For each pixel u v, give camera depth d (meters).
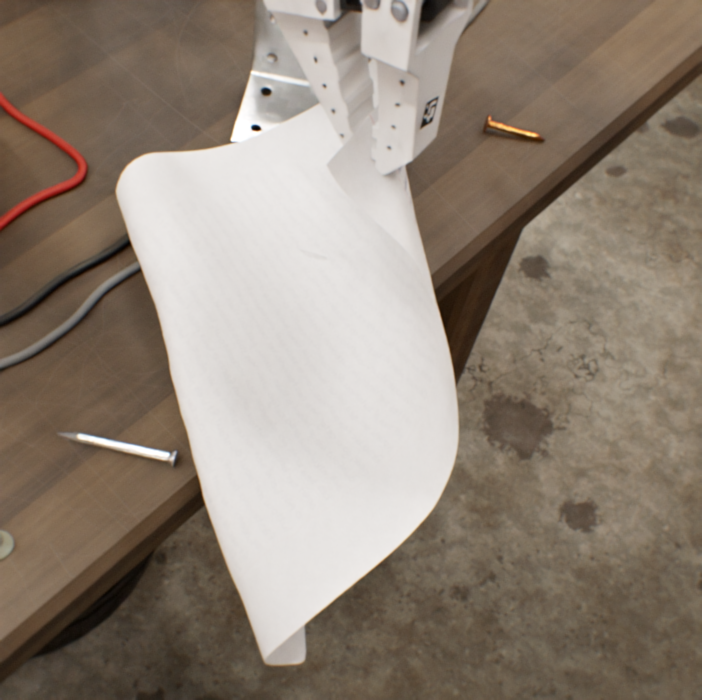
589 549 1.345
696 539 1.369
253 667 1.228
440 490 0.443
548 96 0.607
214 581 1.271
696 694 1.273
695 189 1.659
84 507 0.457
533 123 0.595
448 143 0.582
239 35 0.603
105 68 0.579
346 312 0.511
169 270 0.484
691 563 1.353
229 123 0.571
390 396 0.478
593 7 0.646
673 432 1.442
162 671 1.215
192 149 0.559
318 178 0.550
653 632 1.303
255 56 0.572
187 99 0.575
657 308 1.541
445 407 0.447
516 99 0.603
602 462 1.408
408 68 0.359
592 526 1.361
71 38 0.587
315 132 0.563
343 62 0.392
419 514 0.445
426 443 0.455
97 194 0.538
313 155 0.556
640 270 1.571
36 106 0.561
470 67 0.611
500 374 1.457
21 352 0.486
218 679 1.217
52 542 0.449
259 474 0.453
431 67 0.376
